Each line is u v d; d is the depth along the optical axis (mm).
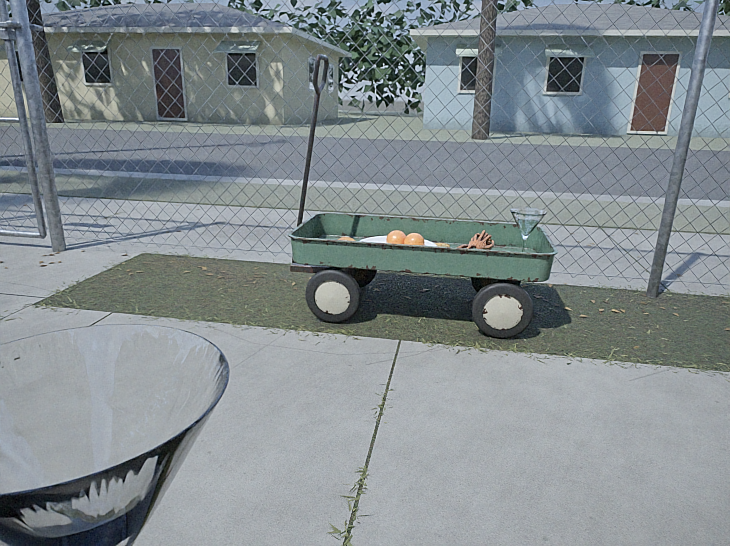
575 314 1881
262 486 1011
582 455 1121
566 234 3046
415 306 1922
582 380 1428
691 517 958
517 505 977
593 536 911
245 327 1711
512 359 1537
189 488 1001
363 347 1591
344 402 1298
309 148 1773
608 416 1265
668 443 1168
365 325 1749
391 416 1245
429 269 1634
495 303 1632
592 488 1025
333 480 1031
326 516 941
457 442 1155
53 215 2431
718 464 1103
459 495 999
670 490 1024
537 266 1569
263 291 2037
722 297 2083
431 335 1685
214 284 2101
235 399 1301
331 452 1113
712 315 1900
